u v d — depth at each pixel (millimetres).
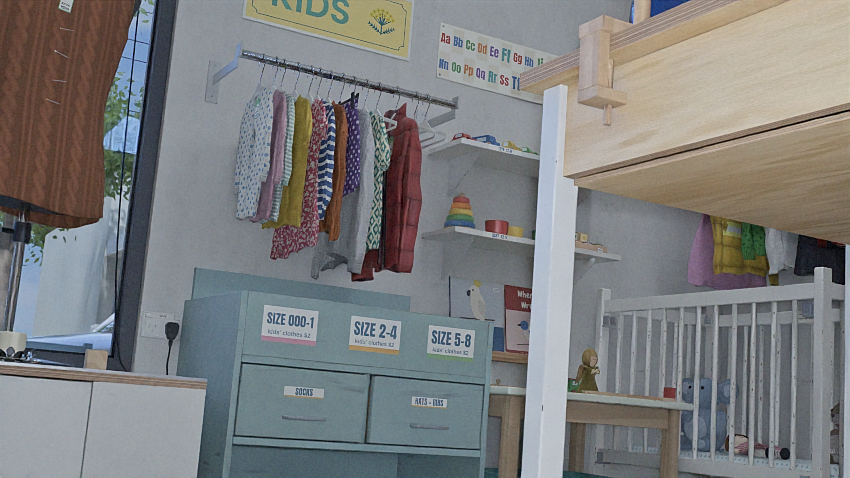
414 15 3498
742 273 3621
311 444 2599
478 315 3463
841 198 1333
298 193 2850
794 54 1048
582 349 3699
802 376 3679
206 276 3003
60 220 2695
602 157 1302
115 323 2849
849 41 989
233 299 2596
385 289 3329
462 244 3344
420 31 3503
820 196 1331
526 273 3613
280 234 3038
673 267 3961
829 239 1613
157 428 2226
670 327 3920
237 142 3131
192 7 3106
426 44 3509
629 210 3881
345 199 3018
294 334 2607
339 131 2903
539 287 1362
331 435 2628
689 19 1143
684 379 3730
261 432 2536
